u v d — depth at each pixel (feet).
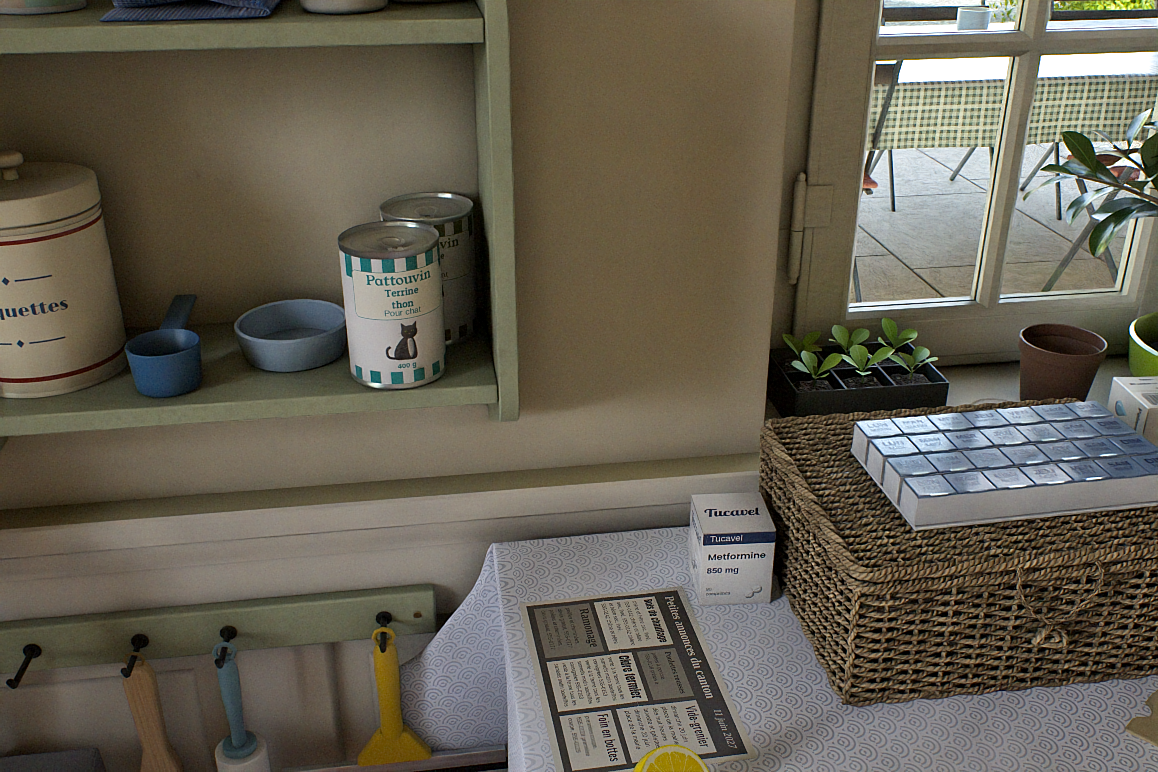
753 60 3.139
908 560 2.727
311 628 3.583
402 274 2.716
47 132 2.952
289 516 3.400
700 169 3.252
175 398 2.802
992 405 3.439
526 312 3.363
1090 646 2.990
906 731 2.775
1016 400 4.024
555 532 3.608
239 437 3.401
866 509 2.920
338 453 3.472
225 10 2.530
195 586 3.517
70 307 2.761
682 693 2.893
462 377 2.907
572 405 3.519
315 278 3.224
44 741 3.693
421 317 2.788
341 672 3.789
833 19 3.622
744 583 3.196
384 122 3.065
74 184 2.733
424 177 3.145
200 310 3.216
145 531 3.351
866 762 2.683
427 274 2.761
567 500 3.518
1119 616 2.831
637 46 3.077
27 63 2.875
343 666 3.777
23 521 3.331
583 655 3.022
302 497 3.446
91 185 2.760
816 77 3.702
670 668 2.979
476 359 3.006
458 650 3.633
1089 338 3.973
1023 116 3.877
